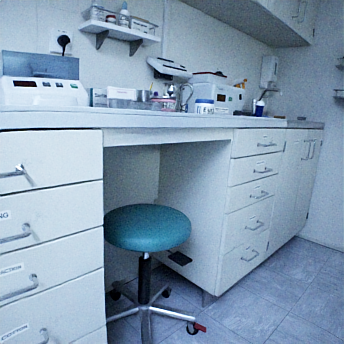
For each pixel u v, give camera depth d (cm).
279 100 194.8
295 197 159.2
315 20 166.0
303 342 99.6
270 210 134.1
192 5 122.6
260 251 137.1
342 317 113.8
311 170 171.9
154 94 108.4
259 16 128.6
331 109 169.1
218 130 88.7
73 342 61.9
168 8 112.7
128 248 80.1
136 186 120.3
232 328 107.9
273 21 133.3
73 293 59.0
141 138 65.5
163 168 126.0
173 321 110.8
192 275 121.9
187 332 103.3
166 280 122.7
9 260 46.8
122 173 112.9
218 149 101.2
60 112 48.1
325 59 165.9
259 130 105.8
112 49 100.6
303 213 180.9
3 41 73.4
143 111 61.6
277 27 142.2
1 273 46.0
